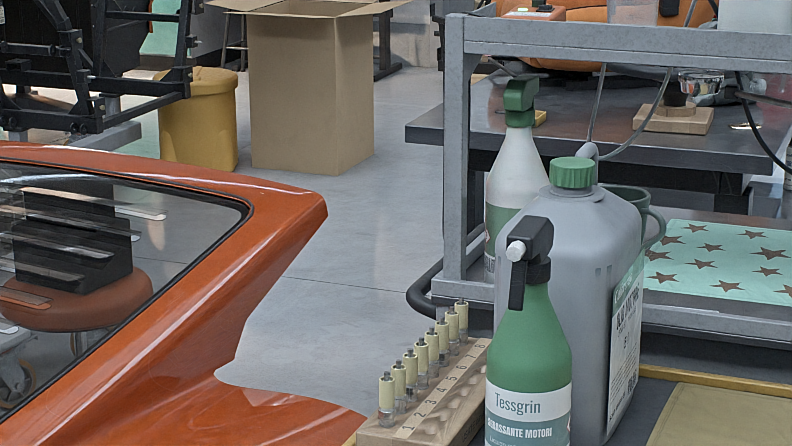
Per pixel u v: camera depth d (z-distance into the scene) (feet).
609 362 4.739
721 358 5.666
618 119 10.979
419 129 10.807
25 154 10.037
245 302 8.387
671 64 5.328
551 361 4.349
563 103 11.549
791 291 5.962
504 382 4.381
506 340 4.376
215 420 7.538
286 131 19.036
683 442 4.864
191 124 18.750
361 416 7.670
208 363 8.104
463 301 5.400
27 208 10.077
